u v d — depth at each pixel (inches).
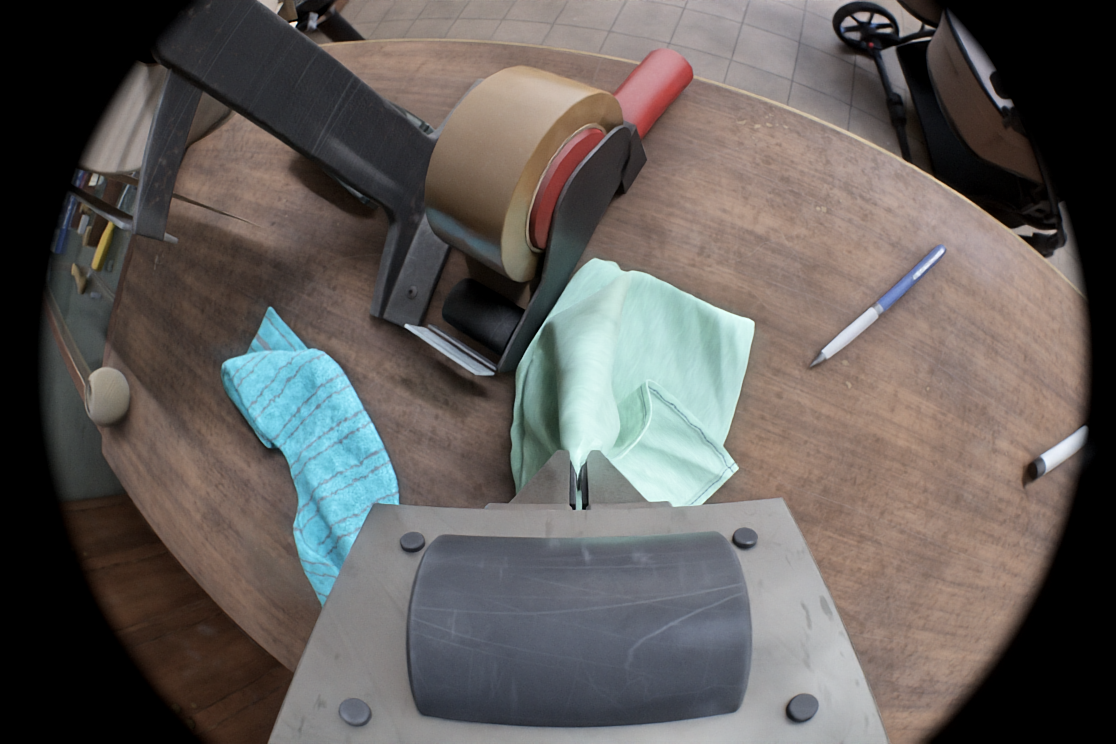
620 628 2.56
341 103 8.06
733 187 11.37
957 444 9.66
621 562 2.97
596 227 12.09
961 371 9.72
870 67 42.29
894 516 10.03
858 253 10.58
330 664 2.73
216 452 14.92
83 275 19.55
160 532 16.18
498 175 7.49
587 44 50.37
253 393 12.60
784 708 2.32
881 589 9.93
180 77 4.31
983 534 9.15
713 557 2.94
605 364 8.36
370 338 13.36
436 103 13.37
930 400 9.95
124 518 55.11
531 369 11.30
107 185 17.90
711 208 11.48
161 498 16.08
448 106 13.26
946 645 9.05
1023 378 9.06
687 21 47.75
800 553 3.76
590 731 2.38
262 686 43.68
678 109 11.74
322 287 13.88
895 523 10.00
